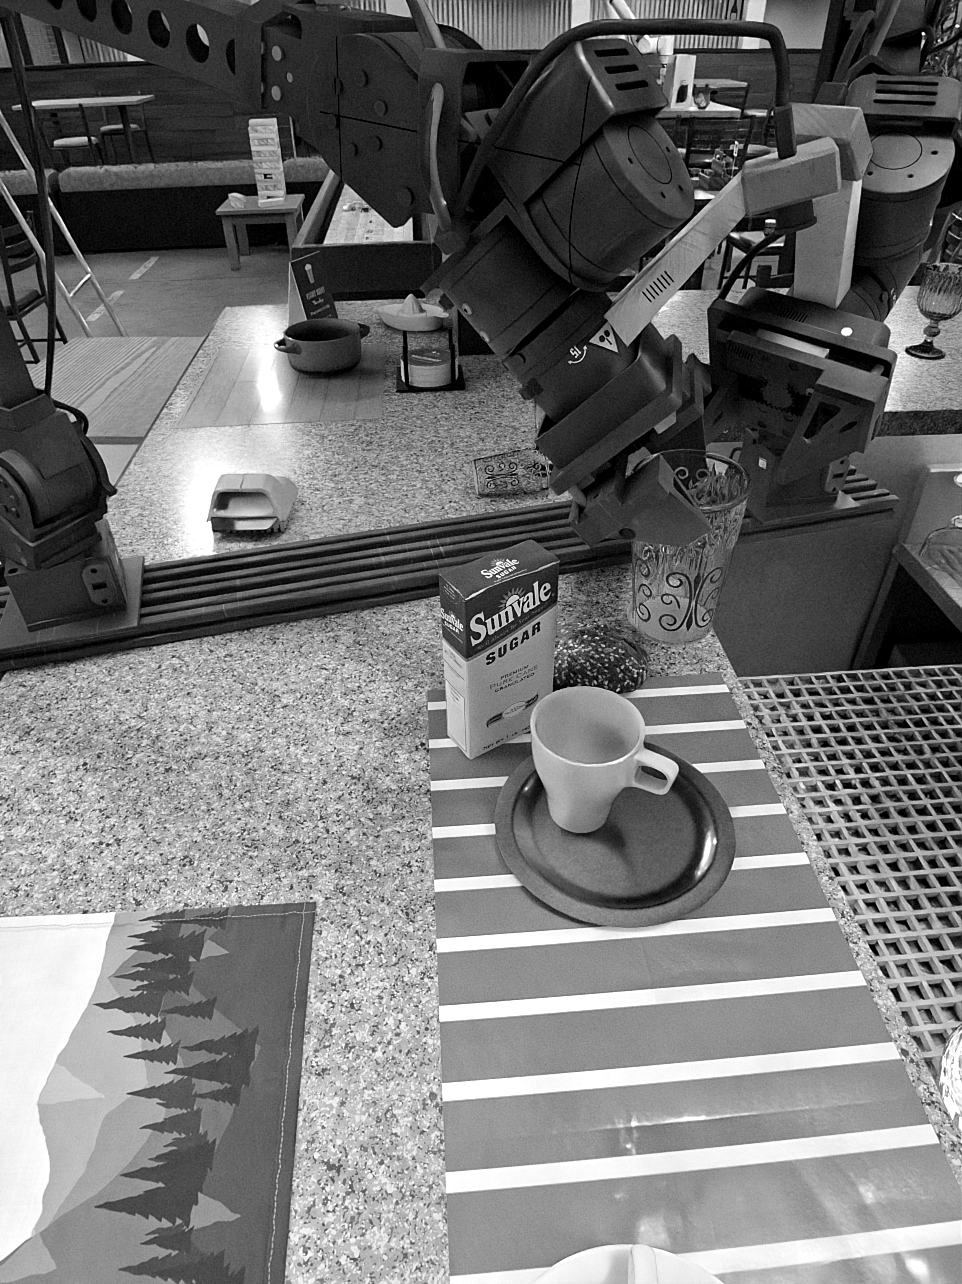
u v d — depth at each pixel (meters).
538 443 0.373
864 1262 0.411
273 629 0.853
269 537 1.003
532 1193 0.440
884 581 1.628
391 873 0.610
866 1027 0.510
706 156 5.831
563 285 0.351
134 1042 0.509
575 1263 0.399
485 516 0.975
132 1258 0.417
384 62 0.317
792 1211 0.430
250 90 0.374
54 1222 0.429
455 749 0.710
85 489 0.737
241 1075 0.492
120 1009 0.526
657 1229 0.425
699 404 0.370
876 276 0.440
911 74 0.495
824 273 0.421
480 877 0.605
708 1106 0.474
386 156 0.339
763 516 0.956
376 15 0.349
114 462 1.990
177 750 0.715
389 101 0.325
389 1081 0.490
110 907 0.589
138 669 0.804
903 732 0.877
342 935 0.569
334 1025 0.518
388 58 0.315
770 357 0.430
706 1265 0.412
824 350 0.420
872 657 1.727
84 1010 0.525
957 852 0.749
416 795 0.671
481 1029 0.514
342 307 1.786
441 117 0.312
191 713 0.753
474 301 0.358
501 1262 0.415
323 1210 0.436
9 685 0.787
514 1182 0.444
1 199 6.592
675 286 0.343
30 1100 0.480
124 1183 0.445
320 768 0.696
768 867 0.608
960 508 1.511
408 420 1.283
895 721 0.894
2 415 0.673
